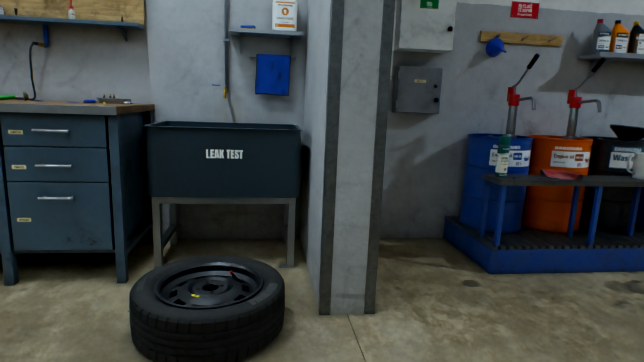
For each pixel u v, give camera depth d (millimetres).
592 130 3035
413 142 2880
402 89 2707
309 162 2385
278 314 1660
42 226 2031
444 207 3002
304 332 1742
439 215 3009
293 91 2712
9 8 2375
